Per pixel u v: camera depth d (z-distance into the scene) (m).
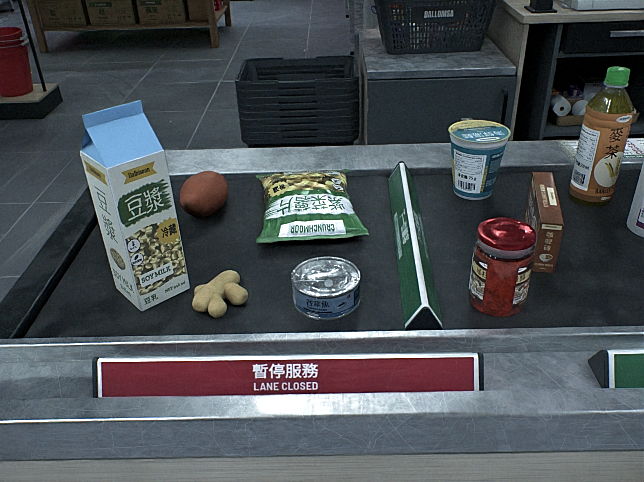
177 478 0.611
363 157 1.082
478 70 2.186
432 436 0.569
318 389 0.607
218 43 5.265
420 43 2.342
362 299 0.748
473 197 0.954
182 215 0.945
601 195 0.916
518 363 0.641
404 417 0.556
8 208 2.821
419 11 2.255
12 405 0.581
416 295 0.703
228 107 3.928
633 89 2.528
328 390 0.607
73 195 2.915
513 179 1.016
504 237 0.675
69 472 0.607
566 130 2.344
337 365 0.606
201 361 0.610
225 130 3.582
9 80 3.780
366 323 0.708
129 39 5.629
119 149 0.650
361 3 5.834
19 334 0.704
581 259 0.807
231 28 5.889
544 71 2.260
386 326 0.703
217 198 0.912
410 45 2.471
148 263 0.718
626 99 0.851
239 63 4.814
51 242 0.864
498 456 0.590
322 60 2.643
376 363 0.605
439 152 1.091
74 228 0.897
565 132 2.328
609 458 0.591
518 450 0.580
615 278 0.769
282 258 0.832
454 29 2.309
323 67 2.659
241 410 0.566
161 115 3.838
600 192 0.913
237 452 0.583
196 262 0.830
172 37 5.644
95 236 0.898
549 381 0.618
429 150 1.100
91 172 0.676
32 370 0.655
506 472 0.604
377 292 0.759
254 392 0.609
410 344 0.651
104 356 0.662
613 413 0.552
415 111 2.262
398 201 0.918
